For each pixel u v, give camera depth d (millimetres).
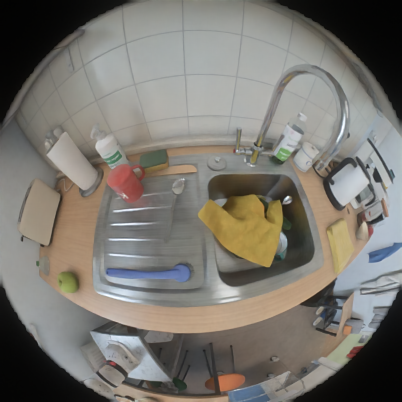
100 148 250
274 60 144
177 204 338
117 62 123
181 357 587
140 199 347
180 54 155
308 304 628
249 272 358
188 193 355
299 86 199
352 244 236
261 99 287
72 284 180
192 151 426
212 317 212
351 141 316
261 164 402
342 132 68
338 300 568
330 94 161
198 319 210
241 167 392
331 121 274
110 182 259
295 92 227
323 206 336
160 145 413
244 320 204
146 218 322
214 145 442
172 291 241
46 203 239
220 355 605
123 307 208
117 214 325
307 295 211
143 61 151
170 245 293
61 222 296
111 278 244
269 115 227
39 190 197
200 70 208
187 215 327
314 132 366
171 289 245
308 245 304
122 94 227
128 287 236
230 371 451
